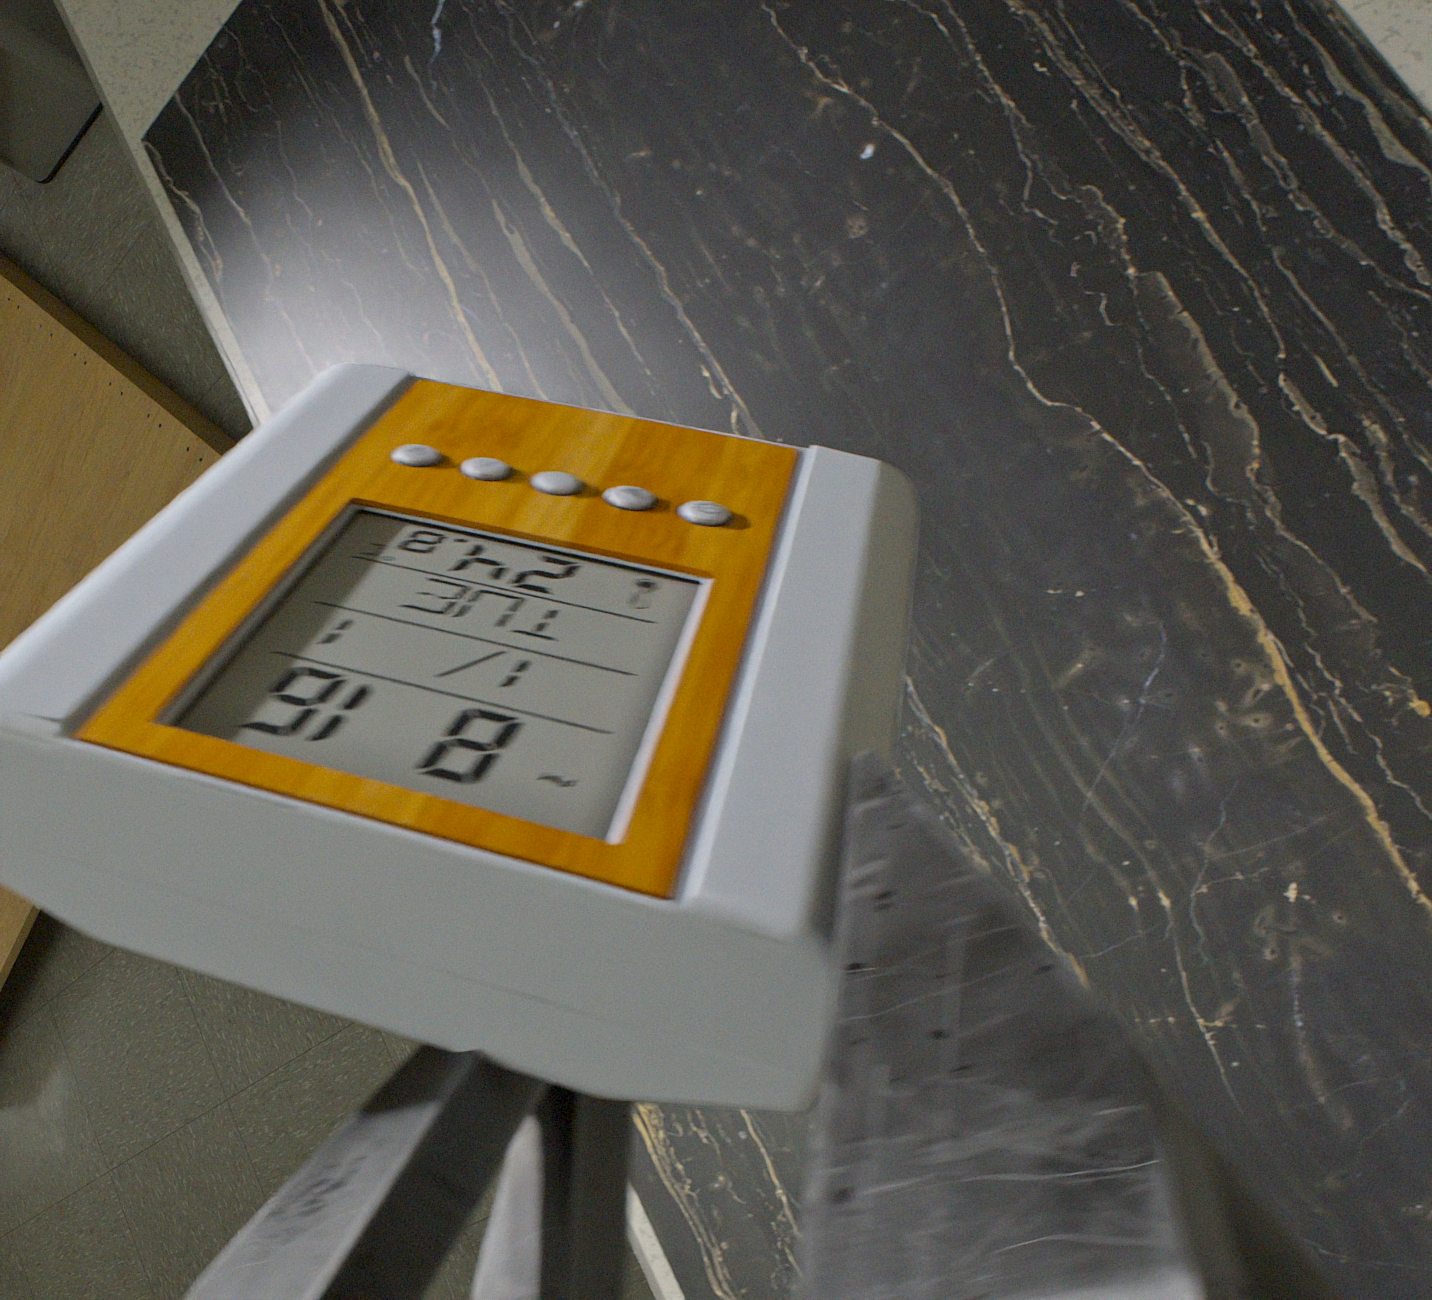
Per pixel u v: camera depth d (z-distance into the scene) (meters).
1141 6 0.334
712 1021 0.109
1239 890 0.333
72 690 0.121
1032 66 0.352
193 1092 1.894
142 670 0.125
